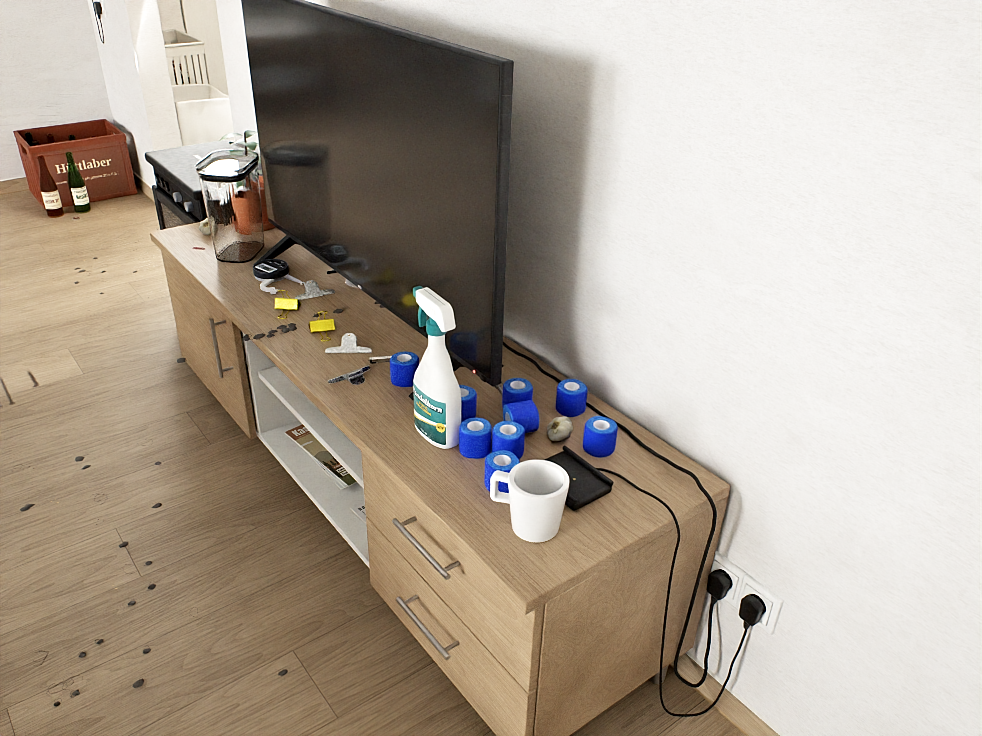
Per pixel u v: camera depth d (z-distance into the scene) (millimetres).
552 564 1191
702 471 1384
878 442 1123
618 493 1330
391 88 1453
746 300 1230
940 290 991
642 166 1316
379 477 1464
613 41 1286
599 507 1299
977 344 975
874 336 1080
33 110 3741
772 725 1469
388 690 1583
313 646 1667
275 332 1750
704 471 1384
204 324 2102
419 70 1366
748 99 1124
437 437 1404
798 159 1091
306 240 1966
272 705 1548
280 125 1885
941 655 1145
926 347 1027
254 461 2172
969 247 949
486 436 1378
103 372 2524
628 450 1429
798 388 1203
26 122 3745
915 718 1213
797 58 1049
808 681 1366
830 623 1290
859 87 996
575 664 1297
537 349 1703
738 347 1270
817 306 1135
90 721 1510
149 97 3455
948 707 1162
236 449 2214
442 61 1306
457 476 1356
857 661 1269
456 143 1344
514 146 1562
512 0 1443
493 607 1253
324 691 1577
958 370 1003
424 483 1338
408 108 1428
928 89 933
